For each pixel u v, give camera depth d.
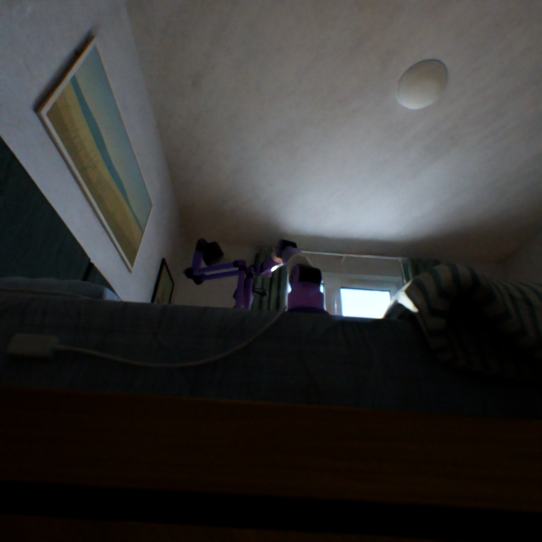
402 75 2.019
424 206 2.975
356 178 2.736
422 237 3.354
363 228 3.279
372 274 3.512
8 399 0.397
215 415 0.398
